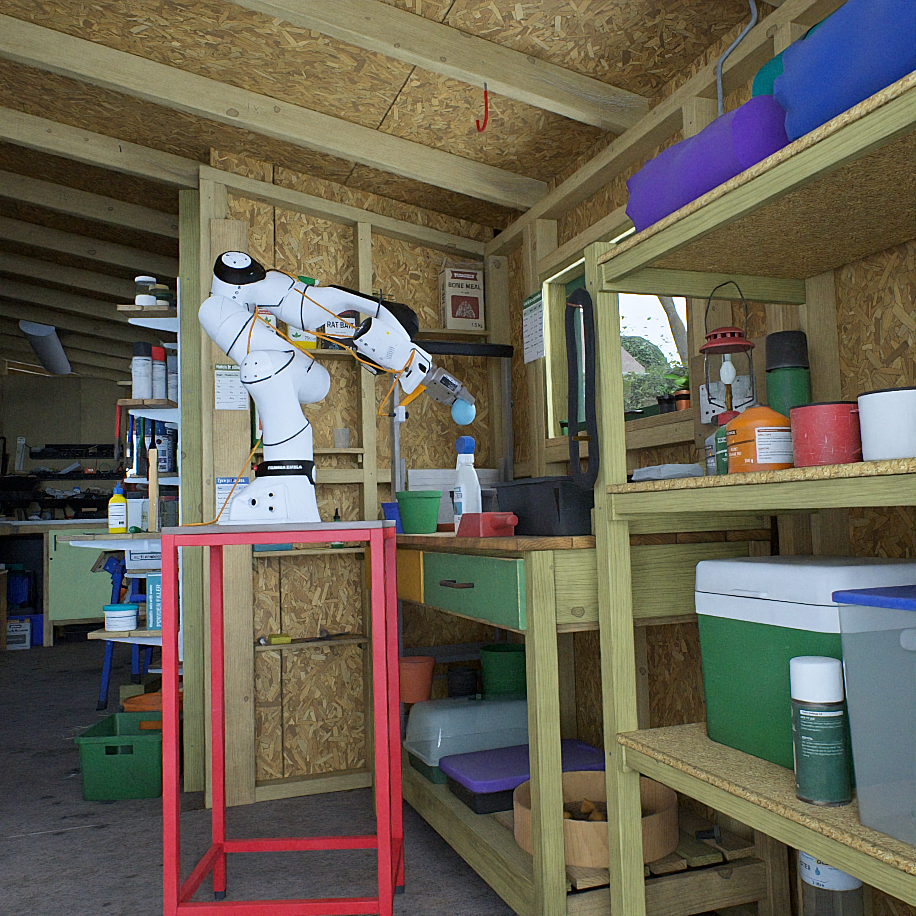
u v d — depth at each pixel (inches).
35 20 93.35
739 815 46.56
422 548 86.91
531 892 63.17
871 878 38.17
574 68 87.95
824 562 50.63
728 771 48.95
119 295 185.81
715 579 54.70
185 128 113.23
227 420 112.11
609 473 59.61
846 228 53.84
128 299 187.45
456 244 125.33
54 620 264.73
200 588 117.39
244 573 111.39
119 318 208.20
